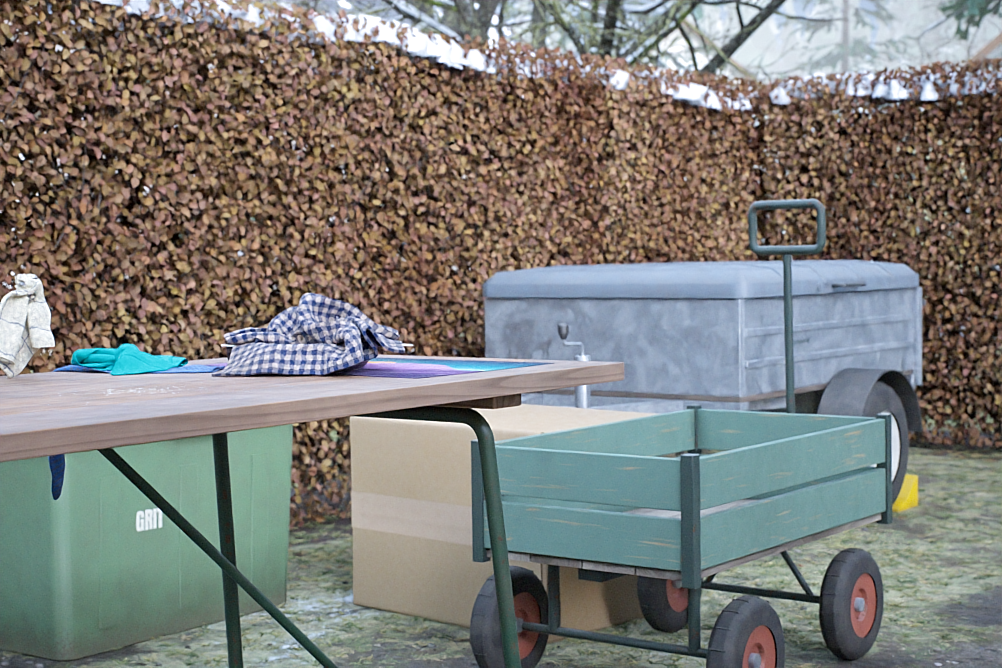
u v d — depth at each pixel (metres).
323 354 2.375
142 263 4.948
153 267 5.029
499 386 2.312
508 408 4.518
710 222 7.751
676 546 3.166
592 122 6.903
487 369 2.447
